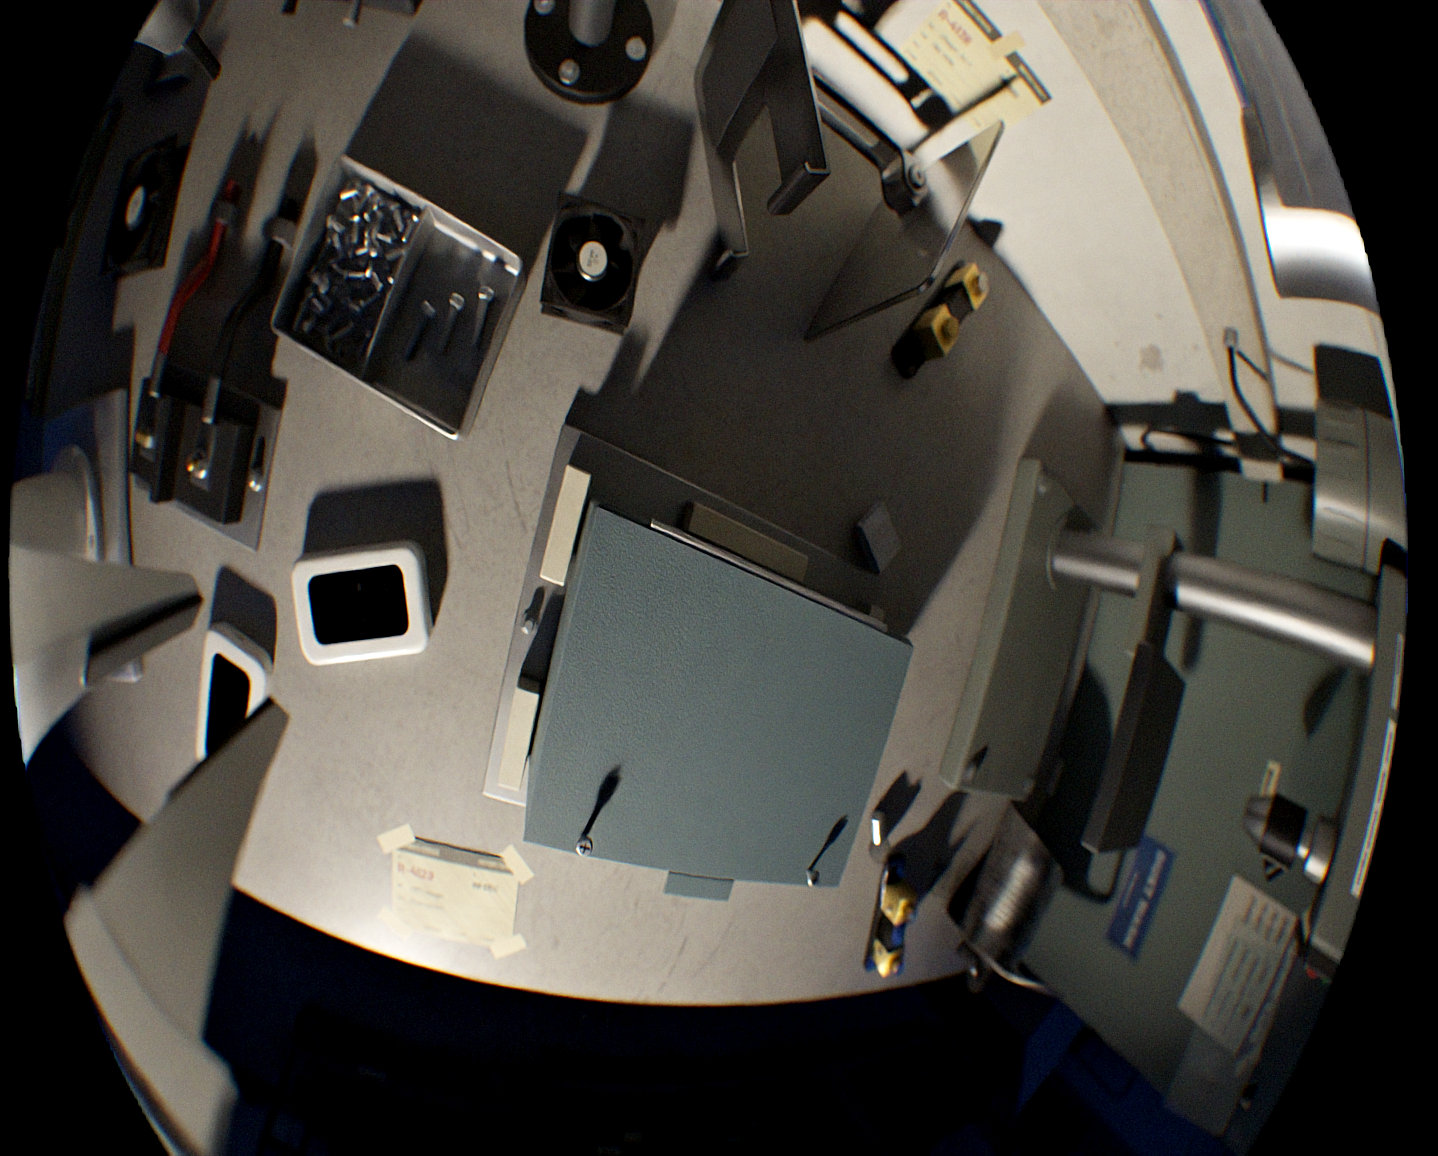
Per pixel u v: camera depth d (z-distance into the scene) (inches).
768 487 14.36
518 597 12.32
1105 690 21.60
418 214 10.03
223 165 7.55
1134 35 5.40
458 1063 48.72
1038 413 18.43
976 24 8.98
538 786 9.59
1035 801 22.32
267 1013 38.44
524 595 12.07
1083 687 22.98
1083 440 20.02
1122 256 12.49
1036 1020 34.55
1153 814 17.20
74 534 5.58
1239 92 4.52
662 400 12.96
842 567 15.26
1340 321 5.17
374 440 10.53
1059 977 19.21
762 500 14.35
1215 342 10.46
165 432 6.84
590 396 12.30
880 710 12.47
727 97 10.26
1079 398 19.57
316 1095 36.32
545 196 11.16
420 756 11.84
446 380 10.93
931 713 18.07
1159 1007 13.40
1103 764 20.68
